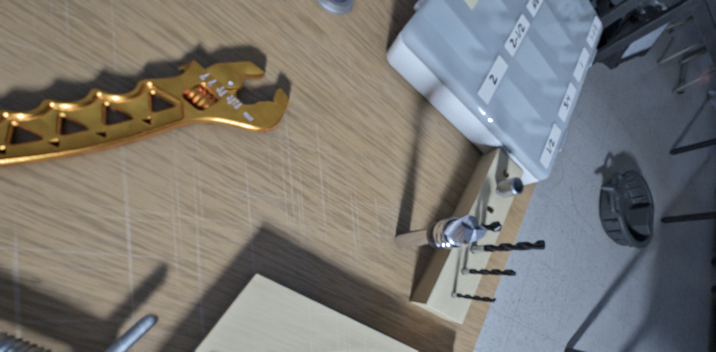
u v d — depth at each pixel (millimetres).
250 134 199
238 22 200
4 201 139
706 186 3221
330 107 232
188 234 176
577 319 1599
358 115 244
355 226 235
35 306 142
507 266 1321
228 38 196
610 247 1877
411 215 265
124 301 159
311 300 195
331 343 200
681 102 2968
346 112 239
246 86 200
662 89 2680
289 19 220
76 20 157
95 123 154
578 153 1751
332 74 235
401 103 269
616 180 1683
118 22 167
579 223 1692
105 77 162
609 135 2001
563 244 1584
